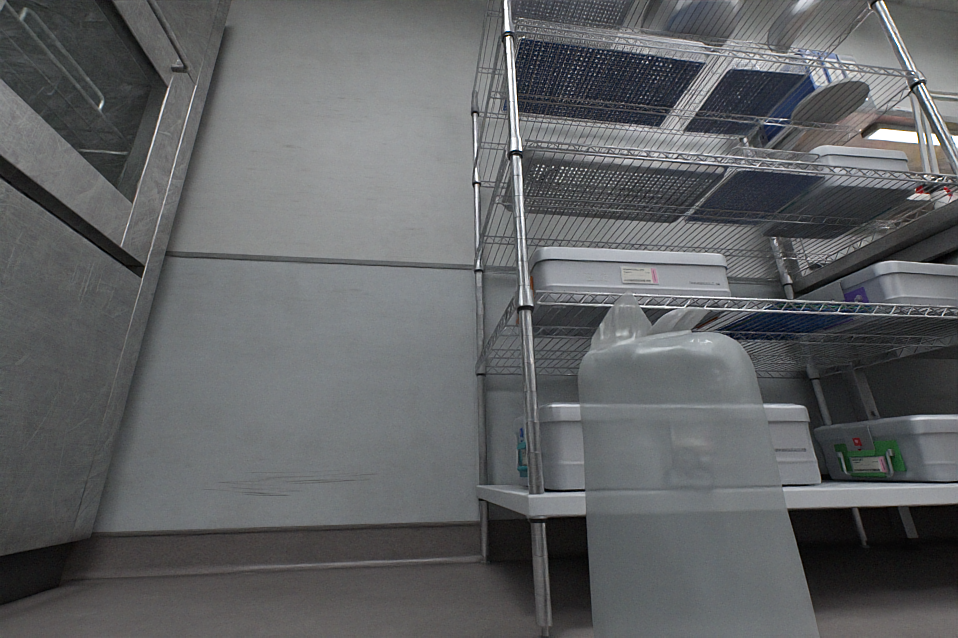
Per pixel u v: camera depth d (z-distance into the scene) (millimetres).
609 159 1010
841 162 1129
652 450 415
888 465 928
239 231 1451
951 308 917
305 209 1512
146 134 1227
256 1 1825
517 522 1240
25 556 902
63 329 933
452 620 720
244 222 1465
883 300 993
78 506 989
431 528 1208
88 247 996
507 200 1135
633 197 1135
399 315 1420
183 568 1101
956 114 2177
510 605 796
